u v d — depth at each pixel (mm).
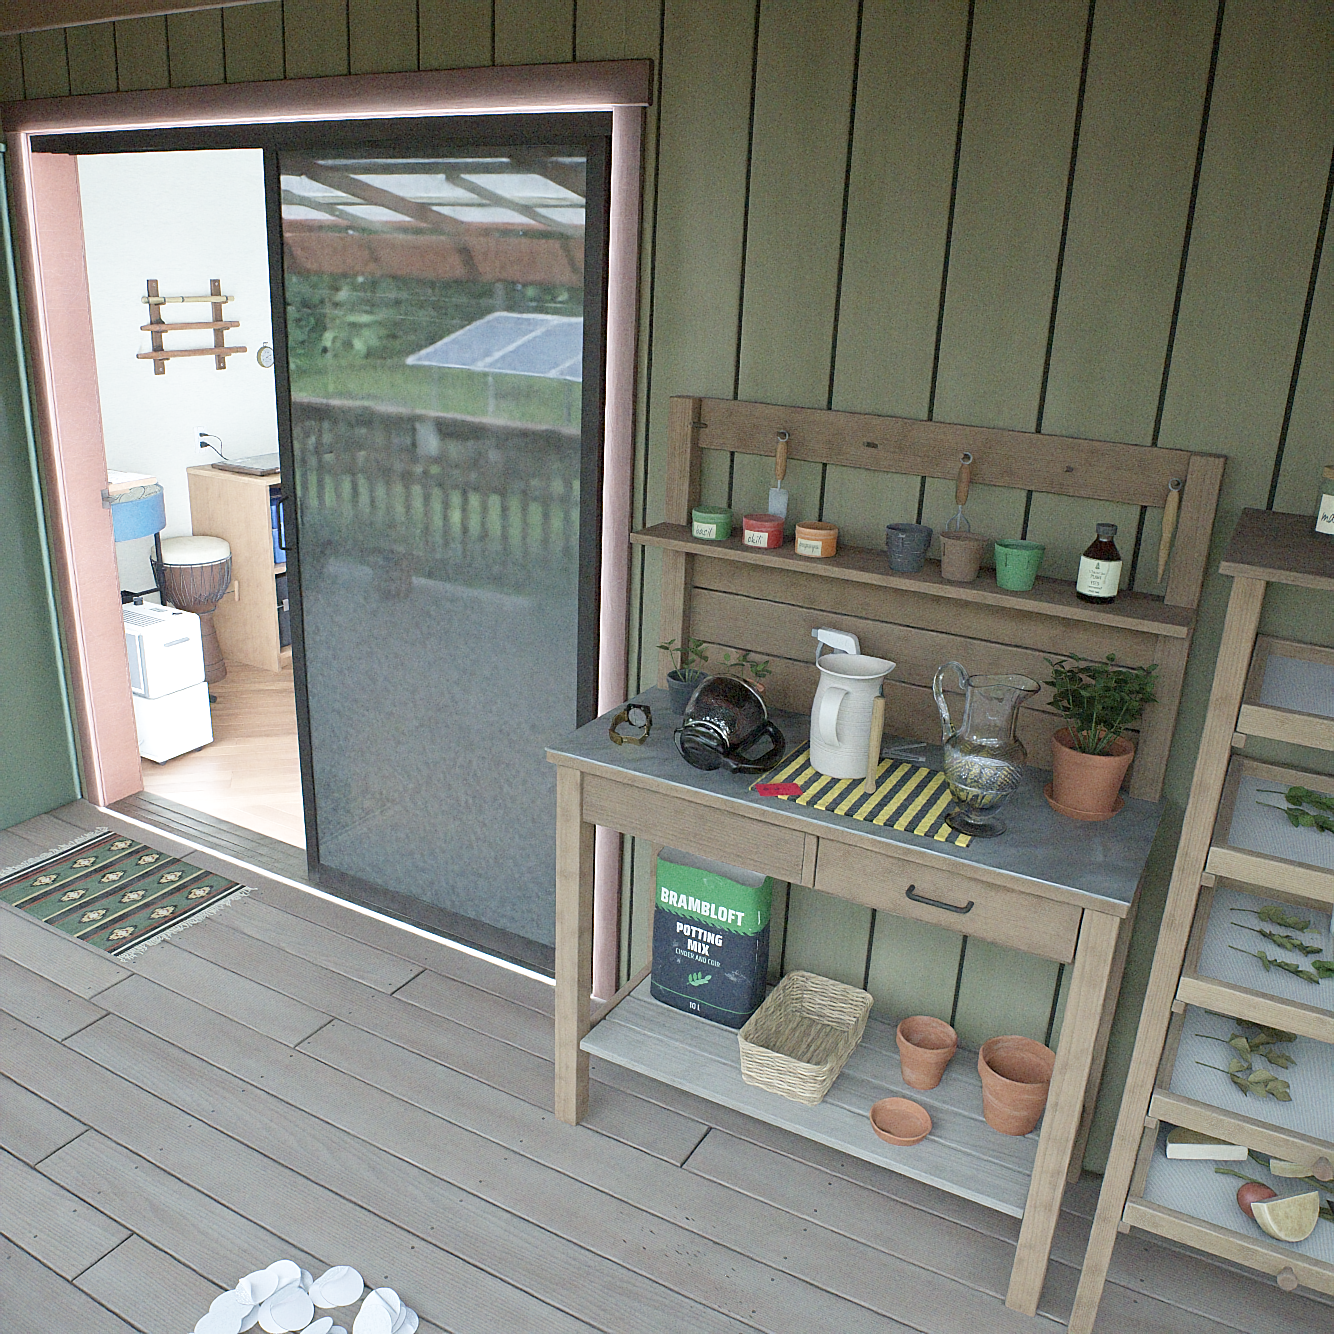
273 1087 2562
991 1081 2170
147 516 4207
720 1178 2372
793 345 2244
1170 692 2028
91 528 3548
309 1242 2158
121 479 3742
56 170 3207
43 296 3258
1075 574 2109
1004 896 1875
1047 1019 2380
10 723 3559
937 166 2026
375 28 2492
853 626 2321
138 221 4545
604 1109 2553
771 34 2097
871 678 2054
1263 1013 1693
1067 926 1837
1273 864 1629
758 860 2087
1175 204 1865
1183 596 1974
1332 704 1709
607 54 2257
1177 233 1876
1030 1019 2398
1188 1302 2104
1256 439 1905
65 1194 2227
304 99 2609
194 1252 2117
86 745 3727
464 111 2434
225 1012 2806
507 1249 2170
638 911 2821
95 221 4382
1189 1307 2093
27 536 3489
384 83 2496
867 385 2197
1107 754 2043
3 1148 2341
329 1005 2857
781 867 2067
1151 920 2217
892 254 2106
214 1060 2636
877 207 2095
